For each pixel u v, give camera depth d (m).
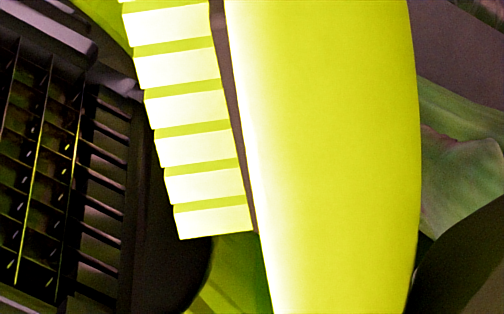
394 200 0.124
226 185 0.134
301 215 0.110
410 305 0.142
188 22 0.122
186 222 0.137
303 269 0.112
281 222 0.109
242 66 0.106
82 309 0.142
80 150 0.167
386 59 0.121
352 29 0.115
